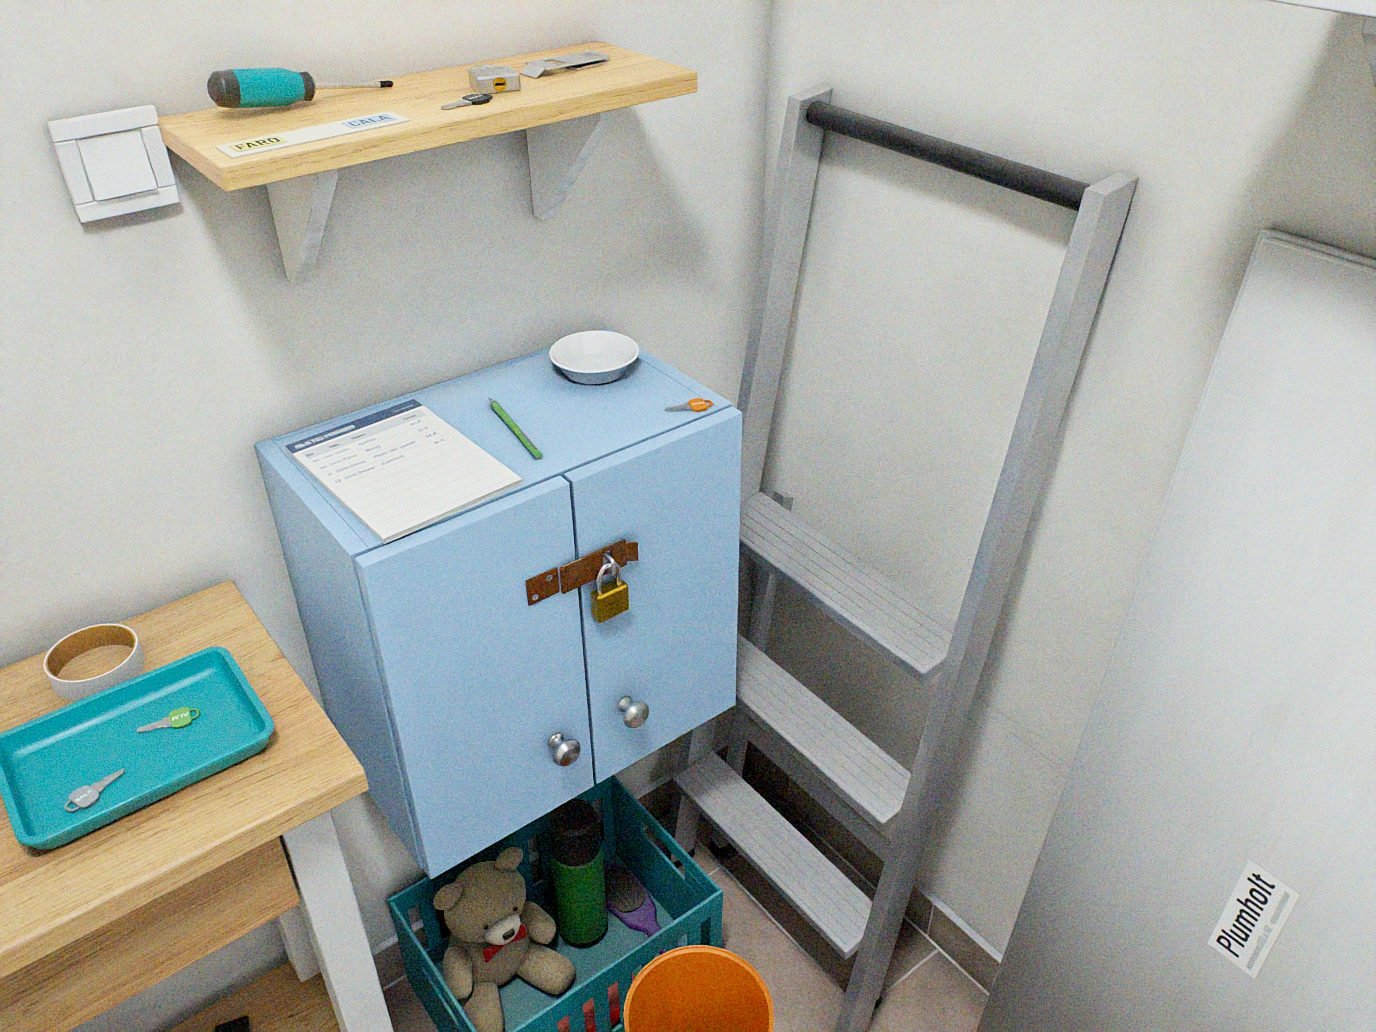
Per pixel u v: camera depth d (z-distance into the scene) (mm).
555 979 1615
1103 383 1118
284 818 937
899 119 1207
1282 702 989
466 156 1150
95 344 1009
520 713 1194
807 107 1258
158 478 1102
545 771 1265
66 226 951
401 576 1010
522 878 1580
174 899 942
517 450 1132
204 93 971
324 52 1017
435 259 1182
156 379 1057
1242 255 958
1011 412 1228
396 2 1036
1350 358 873
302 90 964
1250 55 895
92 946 912
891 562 1488
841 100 1265
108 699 1015
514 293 1262
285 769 969
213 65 965
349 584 1030
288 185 985
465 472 1088
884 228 1282
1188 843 1103
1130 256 1044
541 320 1302
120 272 994
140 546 1123
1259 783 1026
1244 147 924
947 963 1693
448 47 1086
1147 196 1009
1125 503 1149
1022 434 1107
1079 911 1238
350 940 1103
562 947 1710
